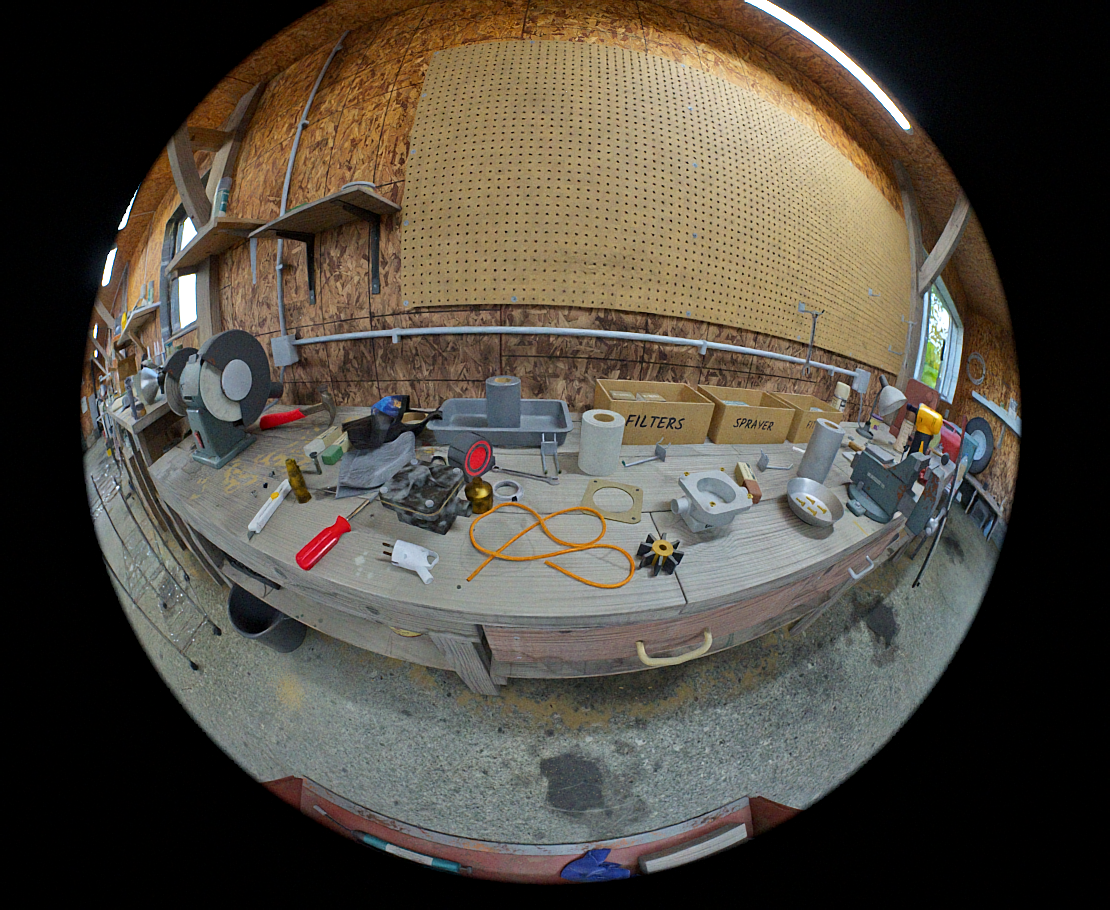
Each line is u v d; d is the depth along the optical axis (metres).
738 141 0.470
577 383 0.816
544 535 0.404
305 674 0.467
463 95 0.428
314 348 0.737
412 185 0.547
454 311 0.724
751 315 0.706
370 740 0.346
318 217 0.465
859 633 0.496
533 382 0.812
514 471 0.547
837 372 0.802
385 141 0.486
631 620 0.295
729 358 0.788
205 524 0.266
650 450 0.652
